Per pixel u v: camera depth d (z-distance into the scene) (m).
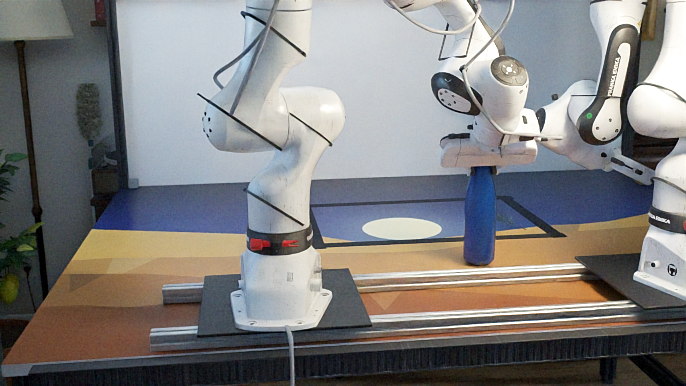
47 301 1.520
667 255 1.453
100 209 2.693
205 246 1.863
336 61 2.502
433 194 2.361
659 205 1.475
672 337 1.365
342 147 2.569
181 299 1.501
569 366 2.994
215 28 2.429
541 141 1.578
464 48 1.474
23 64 2.734
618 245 1.840
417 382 2.878
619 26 1.554
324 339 1.324
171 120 2.476
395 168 2.610
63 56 3.003
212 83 2.466
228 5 2.418
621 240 1.879
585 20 2.579
